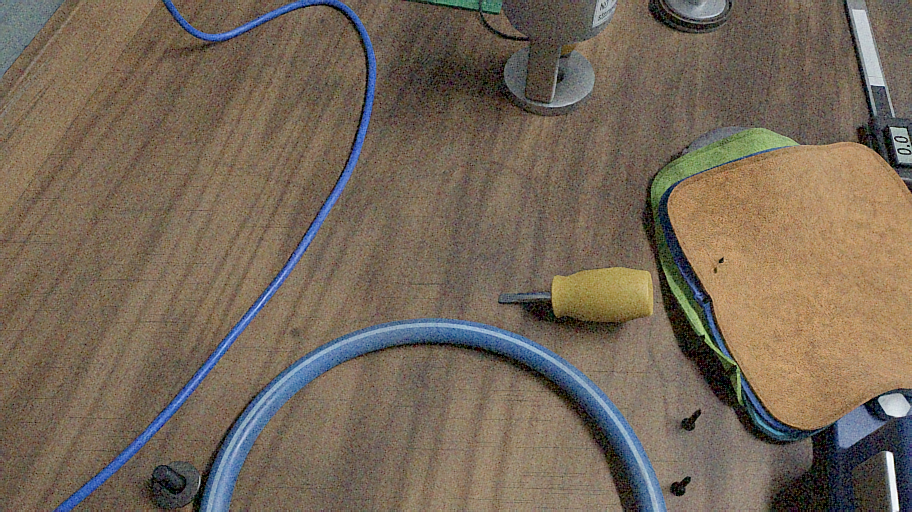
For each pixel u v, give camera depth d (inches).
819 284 17.42
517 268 18.16
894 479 12.75
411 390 16.34
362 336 16.45
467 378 16.50
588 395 15.62
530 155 20.25
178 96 21.69
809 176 17.88
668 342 16.97
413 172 19.94
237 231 18.88
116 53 22.48
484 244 18.57
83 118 21.21
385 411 16.08
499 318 17.36
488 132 20.75
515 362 16.72
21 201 19.50
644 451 15.01
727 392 16.26
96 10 21.22
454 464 15.40
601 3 17.78
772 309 17.05
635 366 16.63
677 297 17.21
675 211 18.07
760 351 16.44
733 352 16.34
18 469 15.43
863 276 17.54
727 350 16.45
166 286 17.96
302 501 15.00
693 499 14.95
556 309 16.65
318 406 16.16
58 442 15.75
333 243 18.64
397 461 15.45
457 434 15.77
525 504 14.92
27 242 18.74
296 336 17.13
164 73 22.26
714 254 17.35
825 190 18.08
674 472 15.26
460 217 19.06
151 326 17.33
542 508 14.88
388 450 15.59
